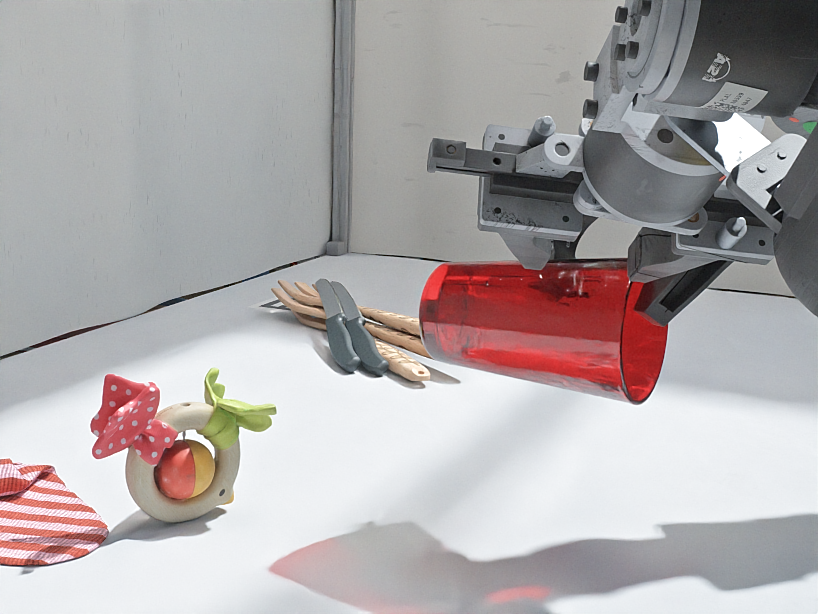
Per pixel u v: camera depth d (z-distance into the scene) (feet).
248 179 4.648
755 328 4.116
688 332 4.028
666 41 1.231
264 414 2.321
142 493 2.247
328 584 2.081
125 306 3.972
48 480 2.484
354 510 2.412
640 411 3.131
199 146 4.330
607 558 2.222
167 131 4.153
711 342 3.899
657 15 1.241
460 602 2.029
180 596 2.022
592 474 2.657
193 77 4.250
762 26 1.222
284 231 4.994
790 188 1.284
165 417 2.250
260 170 4.736
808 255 1.260
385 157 5.250
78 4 3.648
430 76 5.105
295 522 2.344
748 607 2.045
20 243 3.513
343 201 5.265
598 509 2.456
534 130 1.656
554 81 4.898
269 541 2.252
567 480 2.615
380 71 5.182
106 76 3.774
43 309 3.647
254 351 3.616
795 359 3.714
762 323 4.195
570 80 4.862
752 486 2.615
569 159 1.587
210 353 3.578
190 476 2.269
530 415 3.068
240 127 4.554
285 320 4.027
